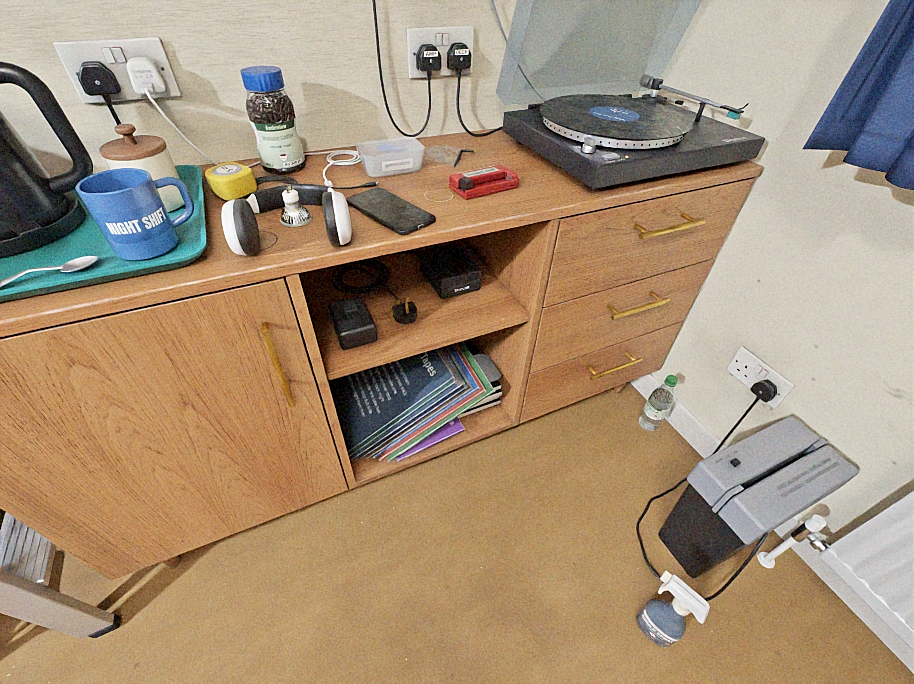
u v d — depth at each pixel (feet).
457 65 2.919
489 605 3.229
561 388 3.794
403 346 2.751
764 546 3.604
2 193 1.822
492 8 2.889
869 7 2.324
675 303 3.701
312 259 1.994
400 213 2.262
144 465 2.352
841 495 3.159
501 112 3.384
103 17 2.161
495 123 3.421
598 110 2.909
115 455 2.229
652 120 2.782
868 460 2.933
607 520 3.732
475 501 3.825
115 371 1.939
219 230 2.144
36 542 2.671
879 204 2.515
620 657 3.014
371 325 2.670
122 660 2.916
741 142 2.790
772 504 2.701
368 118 2.998
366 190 2.526
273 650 2.986
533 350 3.265
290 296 2.148
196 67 2.437
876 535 2.684
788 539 3.268
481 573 3.391
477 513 3.746
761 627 3.170
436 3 2.735
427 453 3.577
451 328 2.890
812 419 3.204
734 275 3.461
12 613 2.486
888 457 2.819
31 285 1.660
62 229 2.021
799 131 2.782
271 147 2.538
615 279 3.111
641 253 3.047
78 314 1.711
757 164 3.021
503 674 2.926
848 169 2.603
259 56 2.526
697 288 3.699
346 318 2.680
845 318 2.832
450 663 2.962
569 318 3.175
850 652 3.068
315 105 2.810
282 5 2.425
